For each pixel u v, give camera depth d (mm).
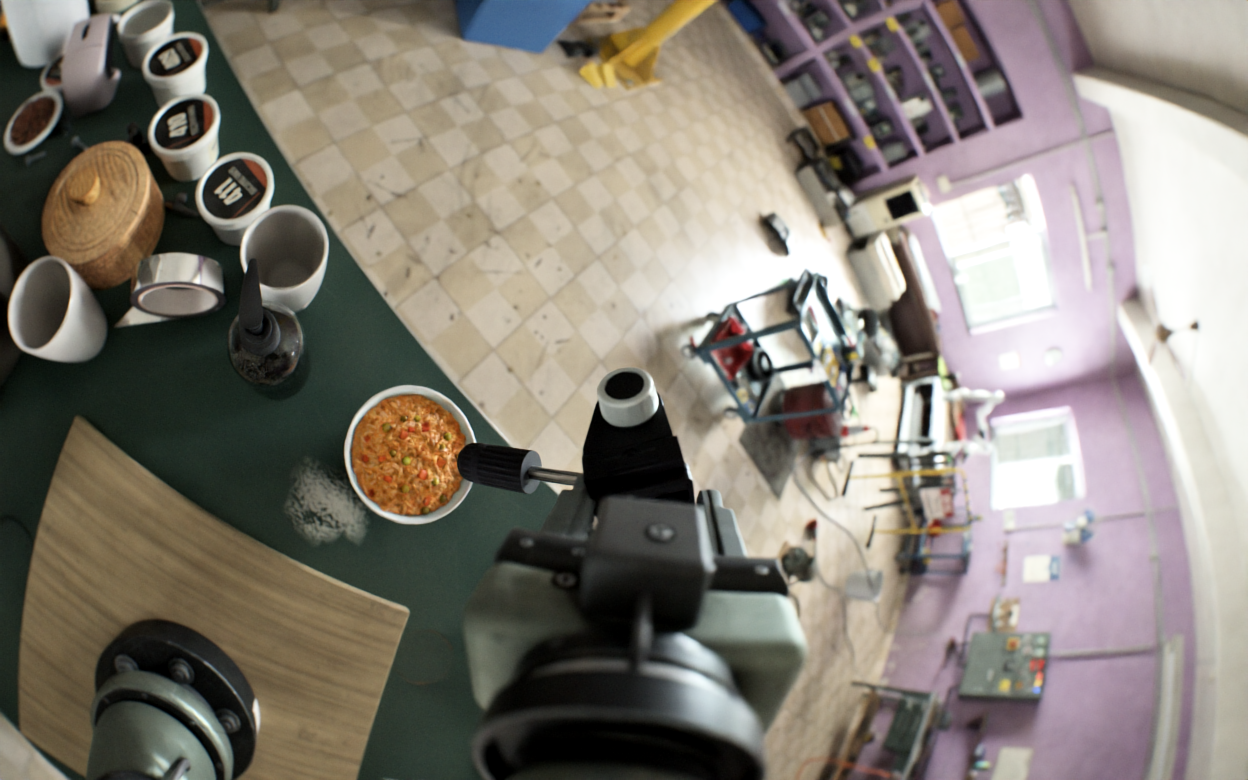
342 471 352
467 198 1347
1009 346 3835
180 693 130
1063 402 3435
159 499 210
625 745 61
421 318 1188
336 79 1046
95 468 165
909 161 3404
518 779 55
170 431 238
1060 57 1711
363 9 1108
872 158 4002
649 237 1903
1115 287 2494
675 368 1850
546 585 109
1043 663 1738
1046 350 3503
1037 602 2279
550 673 72
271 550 279
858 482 3028
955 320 4150
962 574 3138
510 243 1433
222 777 114
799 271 2901
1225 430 842
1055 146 2274
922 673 2642
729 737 59
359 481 320
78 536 135
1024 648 1976
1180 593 1037
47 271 113
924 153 3300
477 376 1277
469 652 95
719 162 2487
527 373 1393
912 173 3466
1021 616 2316
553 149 1633
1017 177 2743
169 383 244
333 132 1042
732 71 3089
